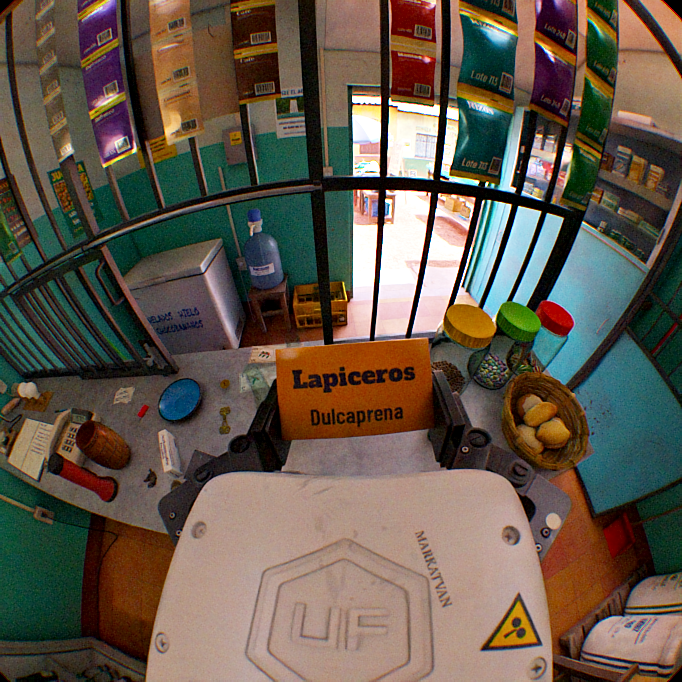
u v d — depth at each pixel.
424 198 5.826
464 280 2.480
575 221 0.406
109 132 0.182
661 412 0.490
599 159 0.245
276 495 0.058
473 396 0.554
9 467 0.295
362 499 0.055
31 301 0.373
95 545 0.713
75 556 0.534
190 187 1.384
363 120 3.885
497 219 1.748
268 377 0.620
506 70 0.166
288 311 2.086
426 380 0.111
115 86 0.134
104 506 0.337
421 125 6.823
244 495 0.059
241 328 2.037
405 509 0.051
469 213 3.818
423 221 4.237
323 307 0.554
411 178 0.361
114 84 0.130
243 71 0.183
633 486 0.563
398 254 3.127
